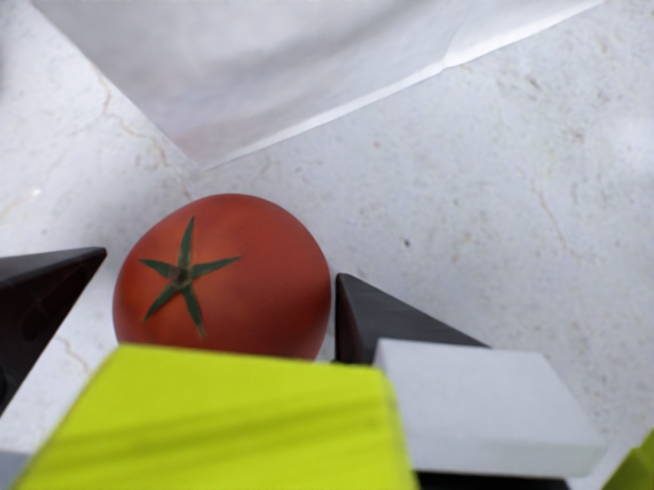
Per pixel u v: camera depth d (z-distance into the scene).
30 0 0.057
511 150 0.156
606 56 0.162
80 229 0.147
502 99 0.158
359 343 0.064
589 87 0.160
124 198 0.149
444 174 0.154
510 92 0.158
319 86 0.126
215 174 0.151
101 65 0.076
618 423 0.146
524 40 0.161
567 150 0.157
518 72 0.159
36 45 0.154
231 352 0.088
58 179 0.149
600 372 0.148
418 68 0.148
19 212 0.147
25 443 0.138
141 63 0.080
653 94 0.161
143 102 0.093
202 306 0.091
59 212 0.147
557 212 0.154
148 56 0.079
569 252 0.152
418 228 0.151
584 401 0.147
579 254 0.152
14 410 0.139
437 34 0.130
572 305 0.150
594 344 0.149
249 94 0.112
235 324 0.089
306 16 0.087
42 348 0.085
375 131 0.155
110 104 0.152
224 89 0.102
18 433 0.139
